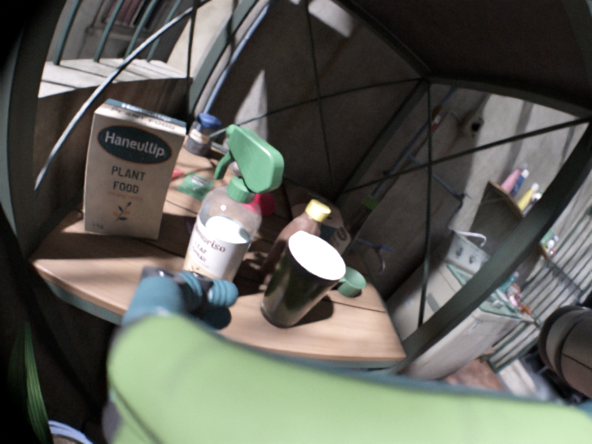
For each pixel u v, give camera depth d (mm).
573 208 1896
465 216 1373
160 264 257
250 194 239
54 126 132
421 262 1481
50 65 112
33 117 67
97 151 158
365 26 647
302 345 319
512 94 476
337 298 466
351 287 471
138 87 318
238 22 502
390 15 538
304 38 647
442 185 1122
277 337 304
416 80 800
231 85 660
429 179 608
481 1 286
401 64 790
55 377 167
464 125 976
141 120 186
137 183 216
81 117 152
